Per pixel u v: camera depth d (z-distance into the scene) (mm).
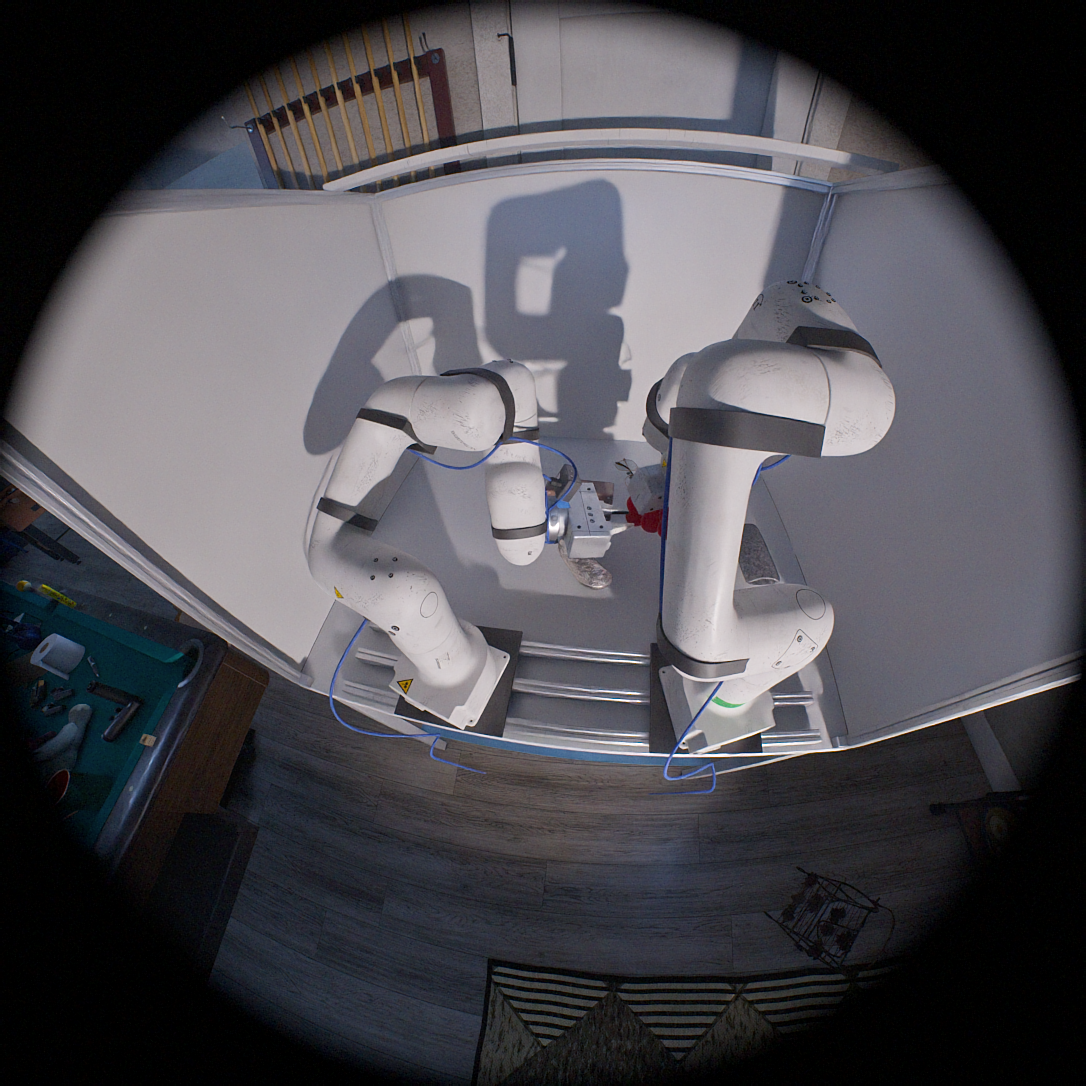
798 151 281
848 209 361
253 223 306
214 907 434
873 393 157
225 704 655
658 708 458
